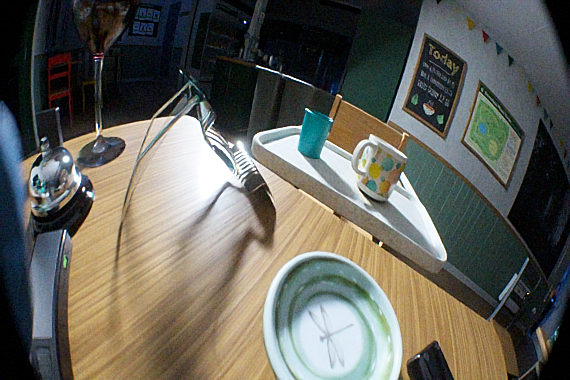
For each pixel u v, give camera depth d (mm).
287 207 194
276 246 145
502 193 974
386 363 70
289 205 199
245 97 2153
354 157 280
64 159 58
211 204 156
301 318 93
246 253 129
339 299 111
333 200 245
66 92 824
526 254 690
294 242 156
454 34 956
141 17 2728
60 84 1200
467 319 116
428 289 151
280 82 1072
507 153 859
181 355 60
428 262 196
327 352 79
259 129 1232
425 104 1356
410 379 71
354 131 711
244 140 2422
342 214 244
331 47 3817
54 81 847
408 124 1516
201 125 122
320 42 3909
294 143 399
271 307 80
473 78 972
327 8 2873
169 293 82
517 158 769
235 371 65
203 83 3238
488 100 909
